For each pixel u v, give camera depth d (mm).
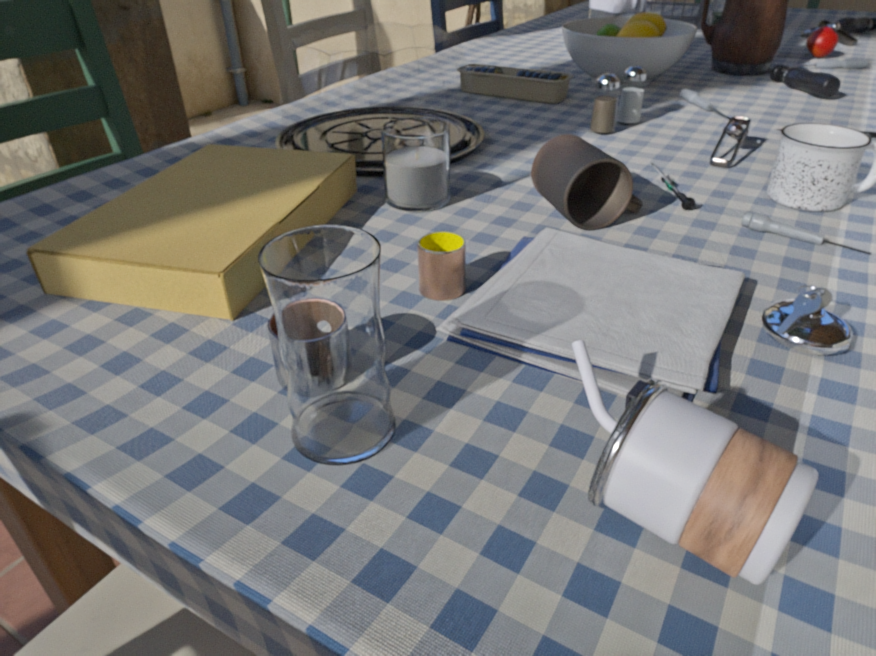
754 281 603
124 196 682
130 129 1097
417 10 3242
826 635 314
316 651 329
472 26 2137
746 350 512
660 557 354
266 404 468
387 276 625
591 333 500
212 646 622
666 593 335
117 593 672
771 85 1216
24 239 710
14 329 558
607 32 1212
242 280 569
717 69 1304
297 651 353
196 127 3655
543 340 492
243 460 421
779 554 300
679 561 351
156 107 1252
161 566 409
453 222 726
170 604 660
